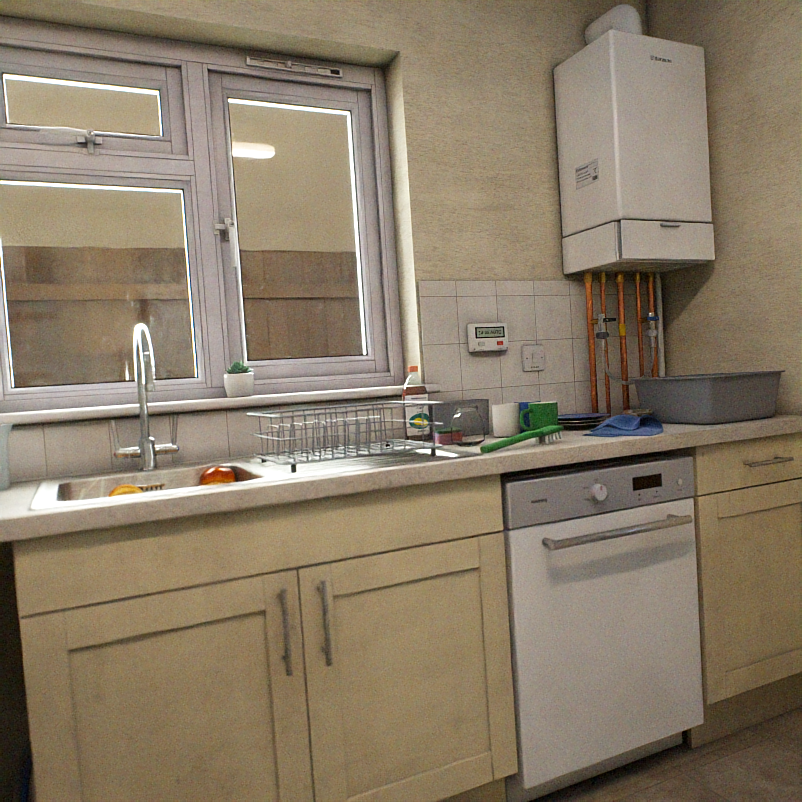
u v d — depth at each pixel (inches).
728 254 90.93
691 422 80.43
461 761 62.28
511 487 63.68
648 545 70.99
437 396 86.04
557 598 66.23
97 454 69.84
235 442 75.63
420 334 85.34
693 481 73.35
